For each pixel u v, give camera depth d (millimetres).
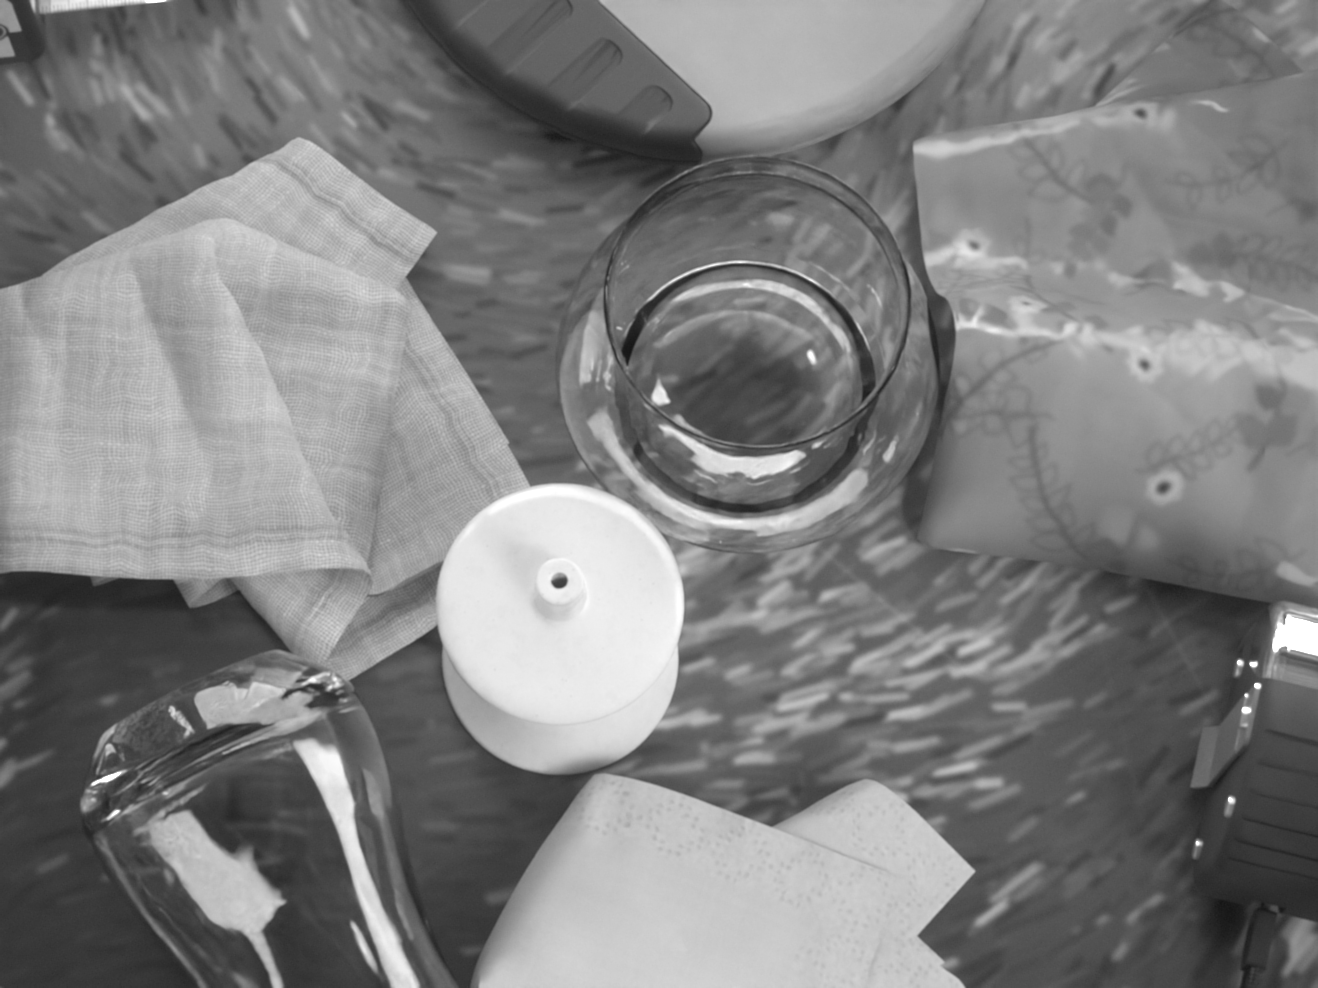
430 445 986
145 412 969
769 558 986
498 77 1001
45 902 957
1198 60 1020
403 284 1001
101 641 975
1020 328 962
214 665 975
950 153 1000
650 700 966
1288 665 907
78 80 1017
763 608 982
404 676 975
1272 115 991
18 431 971
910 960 945
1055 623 983
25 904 957
